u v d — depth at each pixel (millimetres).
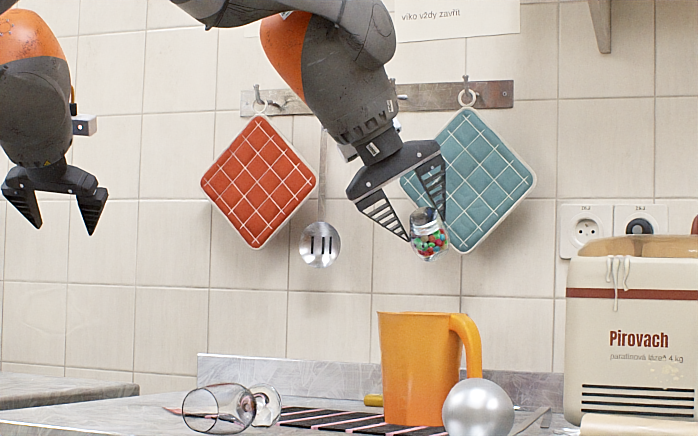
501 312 1899
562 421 1721
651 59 1826
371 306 1987
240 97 2106
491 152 1863
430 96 1962
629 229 1793
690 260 1479
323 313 2021
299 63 1545
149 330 2154
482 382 1342
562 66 1881
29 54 1530
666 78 1815
